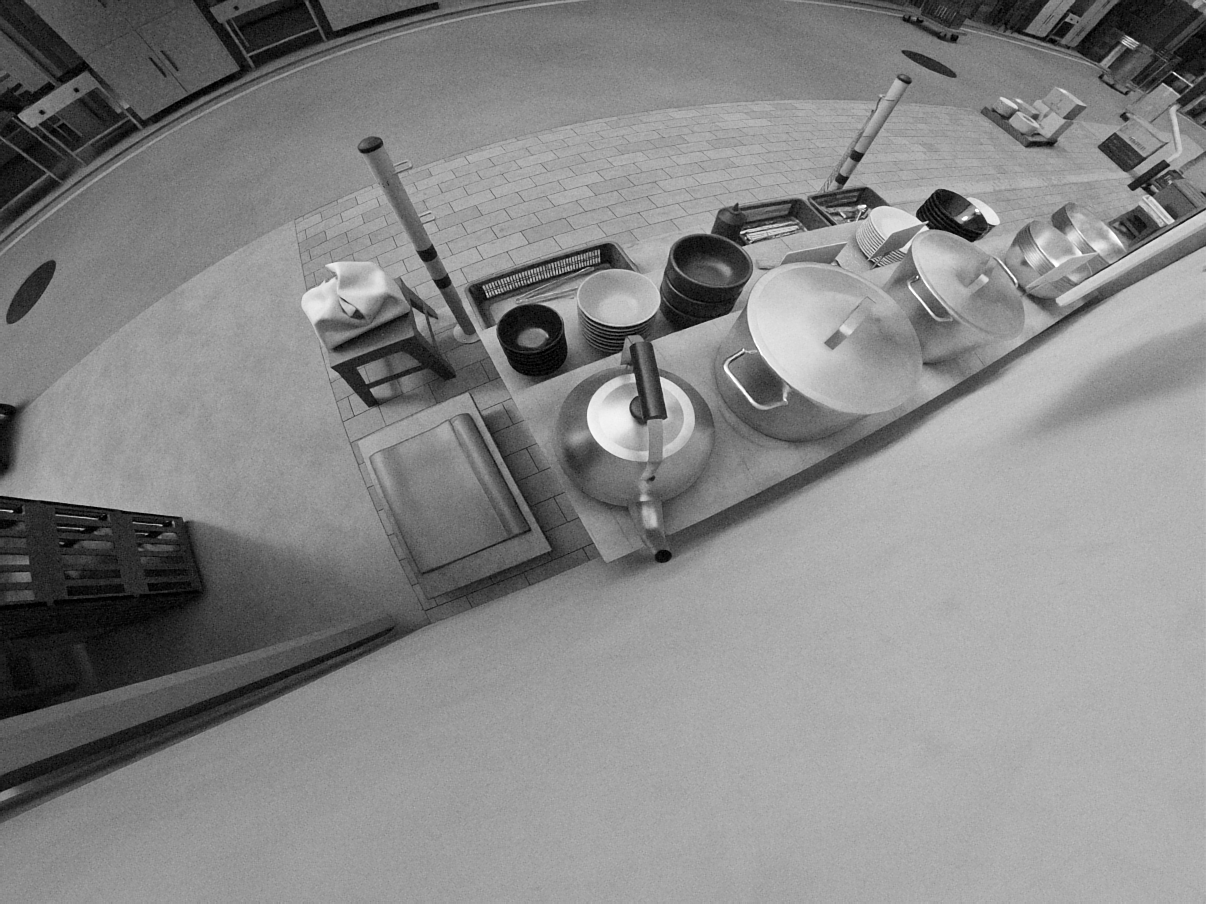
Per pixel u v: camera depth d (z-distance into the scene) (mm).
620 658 198
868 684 82
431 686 286
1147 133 1819
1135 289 484
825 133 1845
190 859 69
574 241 1555
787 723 83
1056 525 90
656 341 580
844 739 67
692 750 89
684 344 579
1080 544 74
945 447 304
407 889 55
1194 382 88
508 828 76
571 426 437
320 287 957
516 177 1667
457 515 1158
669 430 408
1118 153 2189
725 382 528
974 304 425
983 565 101
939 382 572
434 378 1404
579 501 525
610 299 720
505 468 1196
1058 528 88
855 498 316
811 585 177
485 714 180
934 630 87
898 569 139
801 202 1126
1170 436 77
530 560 1258
